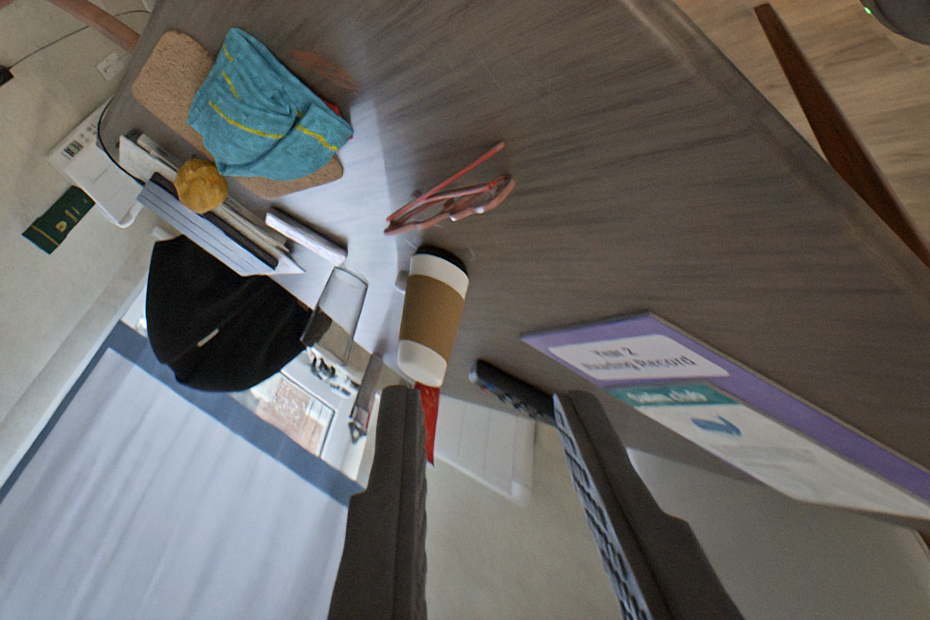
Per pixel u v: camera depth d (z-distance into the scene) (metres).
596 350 0.427
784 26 0.778
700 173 0.245
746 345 0.326
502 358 0.569
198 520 1.377
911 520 0.383
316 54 0.329
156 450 1.385
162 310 0.968
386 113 0.338
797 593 0.493
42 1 1.302
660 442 0.518
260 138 0.344
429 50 0.275
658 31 0.207
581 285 0.373
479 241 0.401
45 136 1.350
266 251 0.651
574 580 1.476
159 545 1.290
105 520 1.267
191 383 0.950
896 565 0.456
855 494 0.378
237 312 1.031
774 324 0.298
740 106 0.217
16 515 1.176
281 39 0.336
